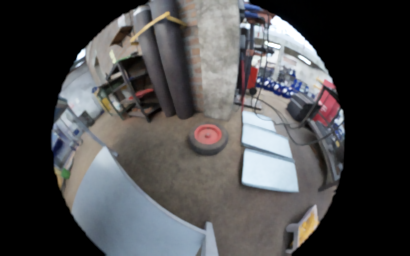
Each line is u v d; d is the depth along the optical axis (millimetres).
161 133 898
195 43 448
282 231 181
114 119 1523
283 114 999
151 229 194
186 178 556
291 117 941
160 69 617
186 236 185
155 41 384
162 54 436
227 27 229
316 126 444
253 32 348
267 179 428
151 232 185
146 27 205
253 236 239
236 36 267
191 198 463
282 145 583
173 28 268
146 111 1061
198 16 191
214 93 722
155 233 184
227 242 251
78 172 515
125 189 303
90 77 1294
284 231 172
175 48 411
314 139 569
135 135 937
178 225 216
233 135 781
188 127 917
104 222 145
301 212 194
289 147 596
